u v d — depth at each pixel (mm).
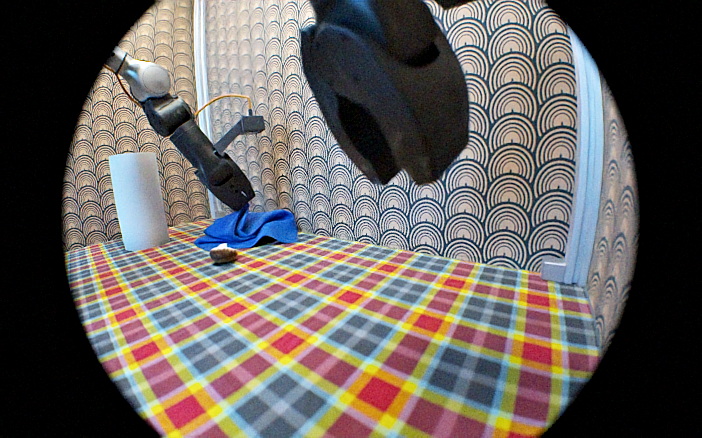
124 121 651
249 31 637
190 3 735
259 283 375
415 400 172
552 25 277
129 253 533
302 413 166
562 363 184
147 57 669
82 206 581
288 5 539
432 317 273
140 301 321
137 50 638
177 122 477
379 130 203
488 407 159
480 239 401
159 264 463
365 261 440
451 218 423
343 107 177
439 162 165
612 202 224
